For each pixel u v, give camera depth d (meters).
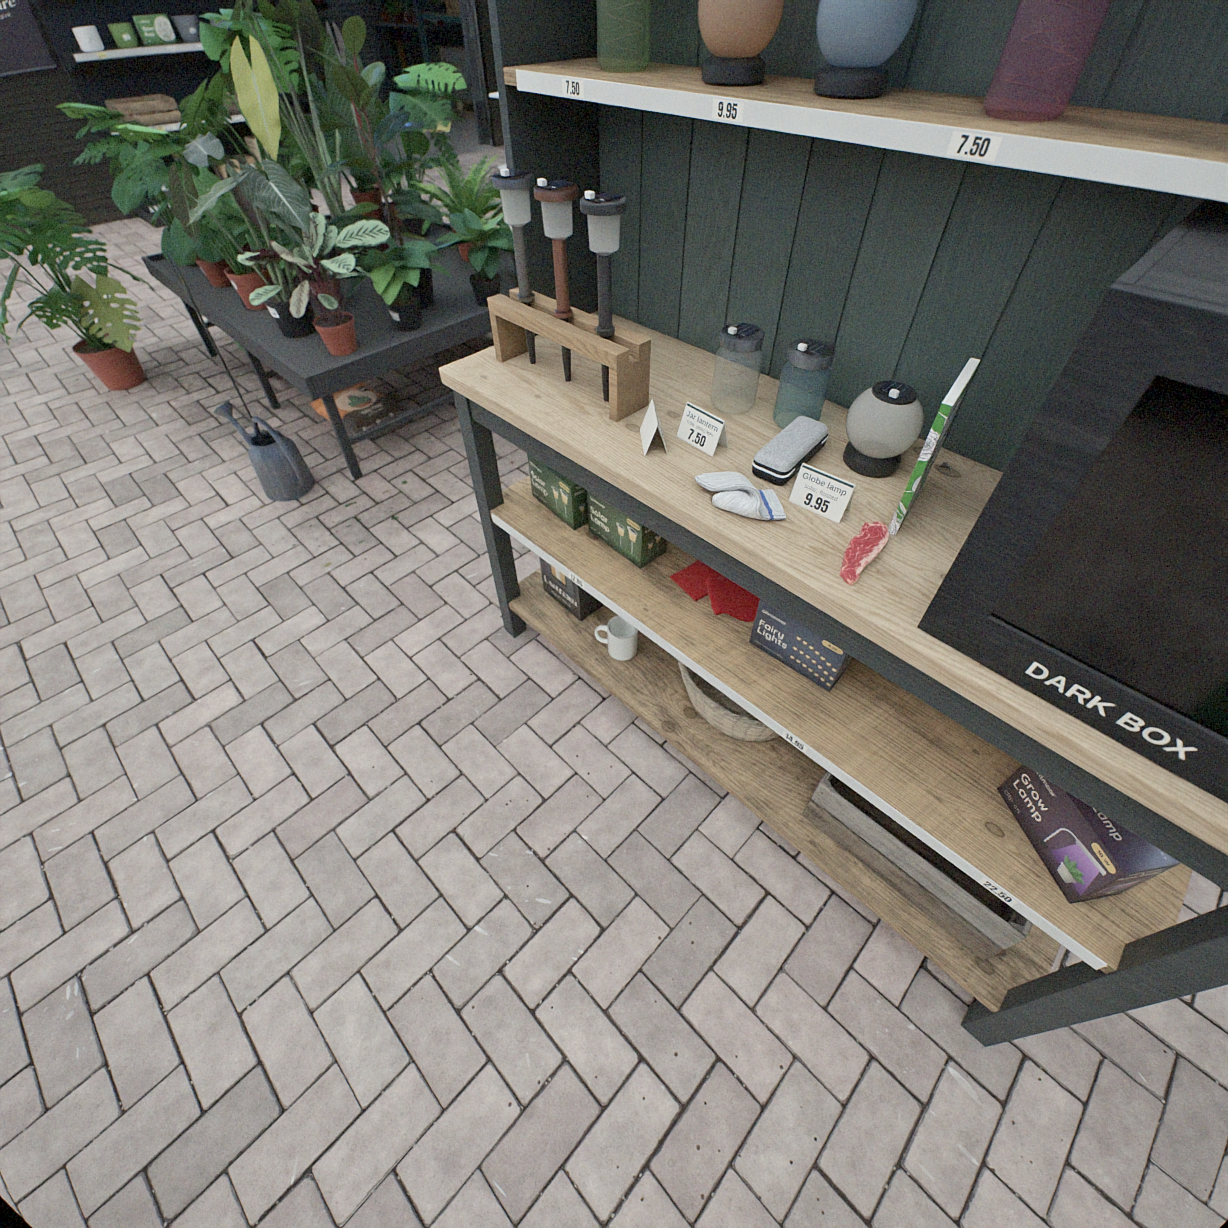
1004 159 0.602
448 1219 0.989
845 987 1.212
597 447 1.027
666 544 1.354
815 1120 1.074
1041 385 0.872
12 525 2.219
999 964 1.101
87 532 2.187
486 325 2.388
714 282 1.172
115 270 4.071
